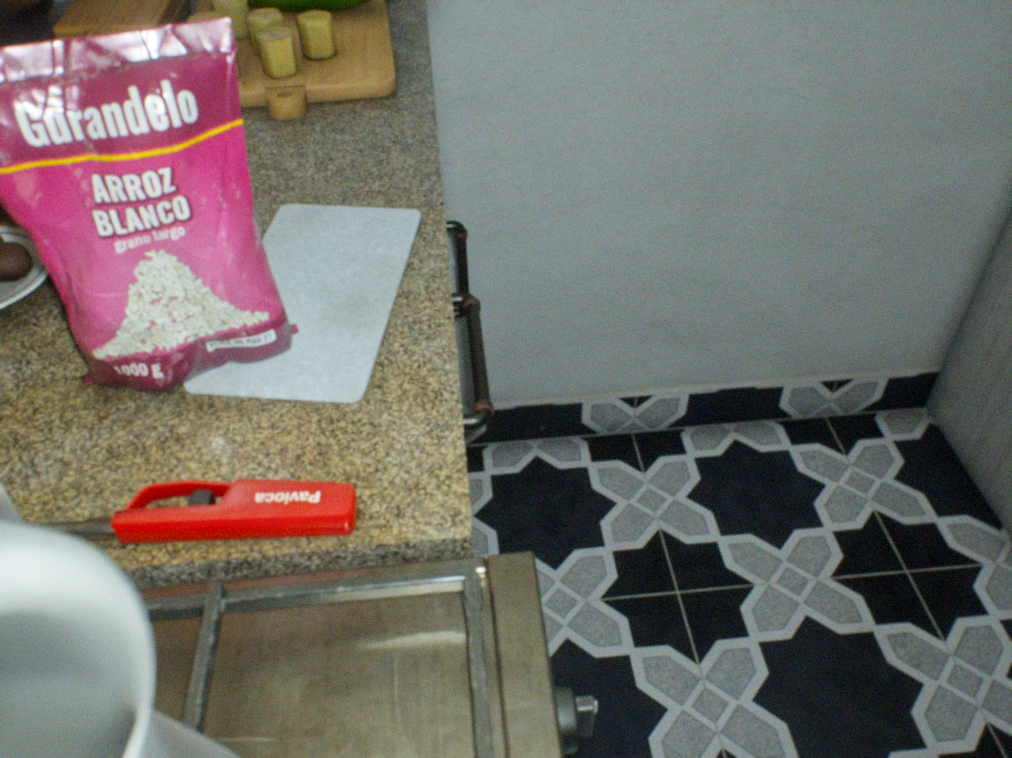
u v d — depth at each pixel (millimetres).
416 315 651
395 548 501
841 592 1510
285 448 553
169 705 444
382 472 537
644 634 1454
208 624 433
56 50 464
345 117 891
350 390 587
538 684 441
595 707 499
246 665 459
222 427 567
